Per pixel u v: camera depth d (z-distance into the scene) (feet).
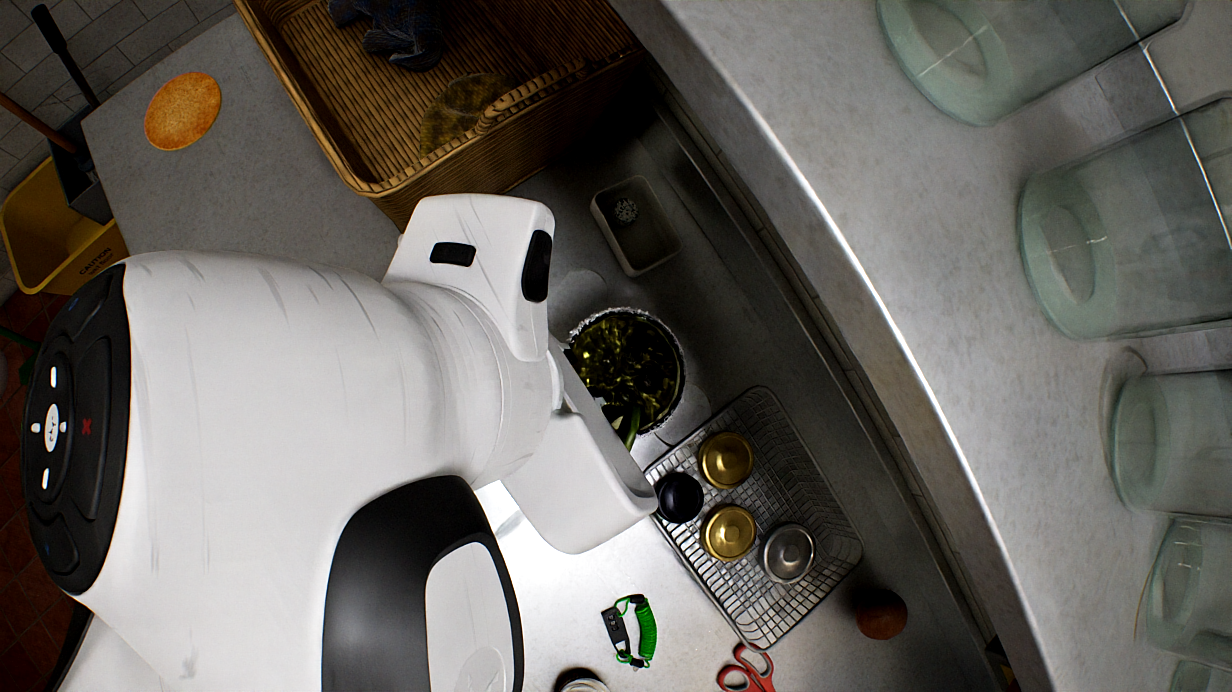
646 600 2.086
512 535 2.007
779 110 0.527
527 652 1.983
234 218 1.813
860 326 0.583
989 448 0.568
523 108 1.332
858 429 2.145
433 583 0.410
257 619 0.308
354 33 1.948
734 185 1.985
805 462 2.179
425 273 0.704
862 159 0.548
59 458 0.237
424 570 0.396
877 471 2.198
